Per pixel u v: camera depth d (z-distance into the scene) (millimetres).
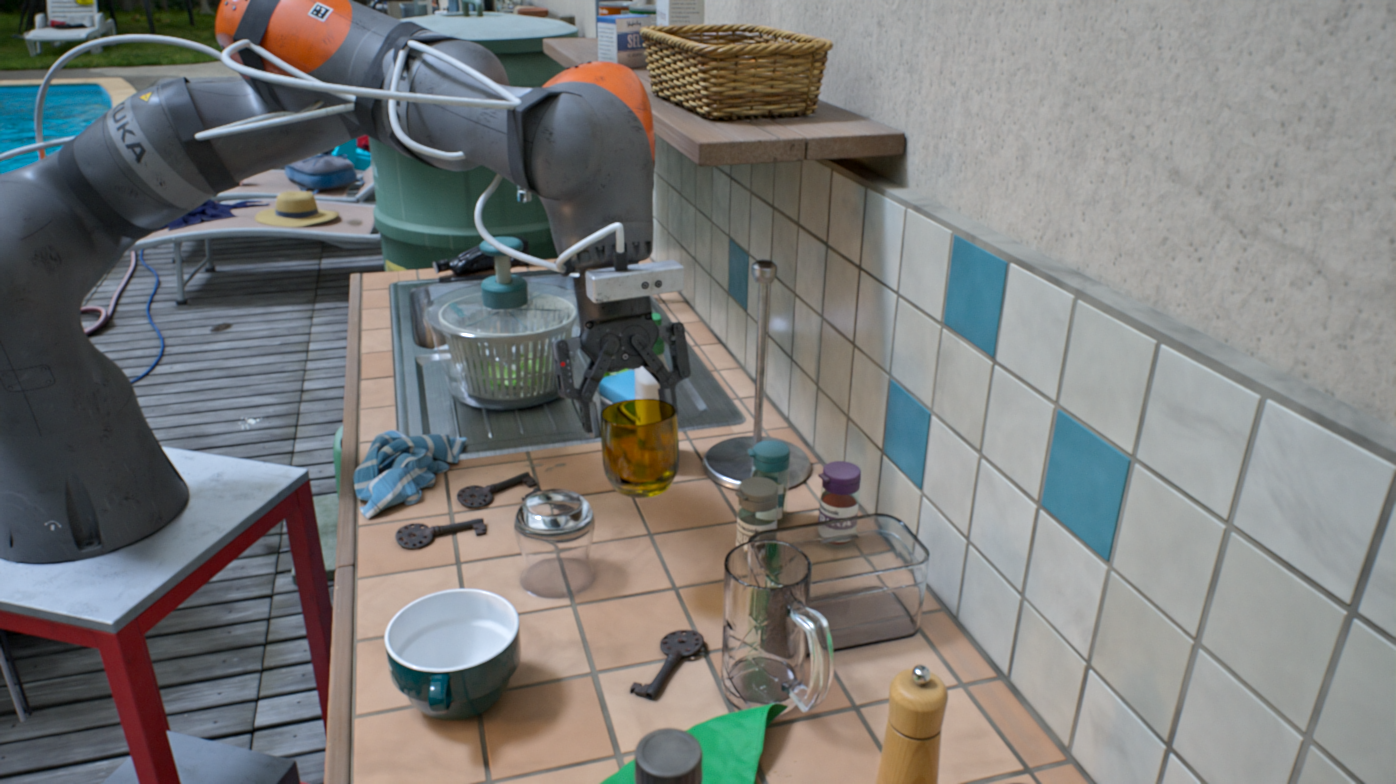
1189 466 714
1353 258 604
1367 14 578
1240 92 671
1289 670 649
